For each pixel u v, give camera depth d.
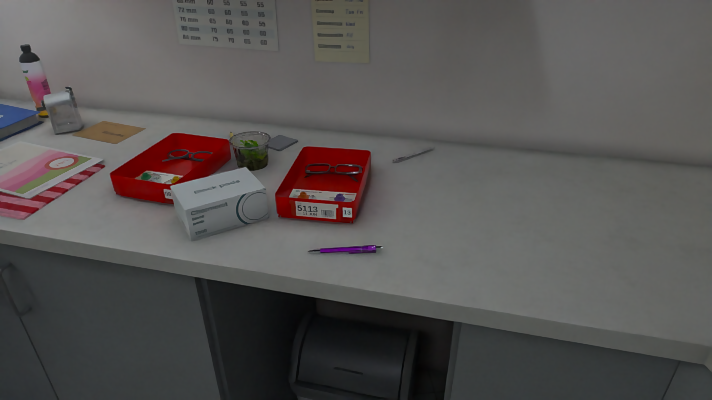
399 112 1.355
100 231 1.000
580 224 1.011
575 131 1.263
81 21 1.458
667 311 0.797
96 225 1.018
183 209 0.943
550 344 0.832
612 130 1.240
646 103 1.189
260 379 1.350
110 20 1.433
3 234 1.014
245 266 0.901
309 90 1.388
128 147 1.340
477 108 1.296
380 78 1.321
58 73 1.571
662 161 1.247
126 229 1.005
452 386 0.943
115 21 1.431
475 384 0.921
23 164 1.240
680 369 0.789
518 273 0.880
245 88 1.434
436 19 1.212
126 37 1.448
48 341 1.208
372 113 1.376
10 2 1.486
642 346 0.764
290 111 1.435
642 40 1.126
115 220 1.034
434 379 1.791
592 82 1.196
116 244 0.961
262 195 1.006
